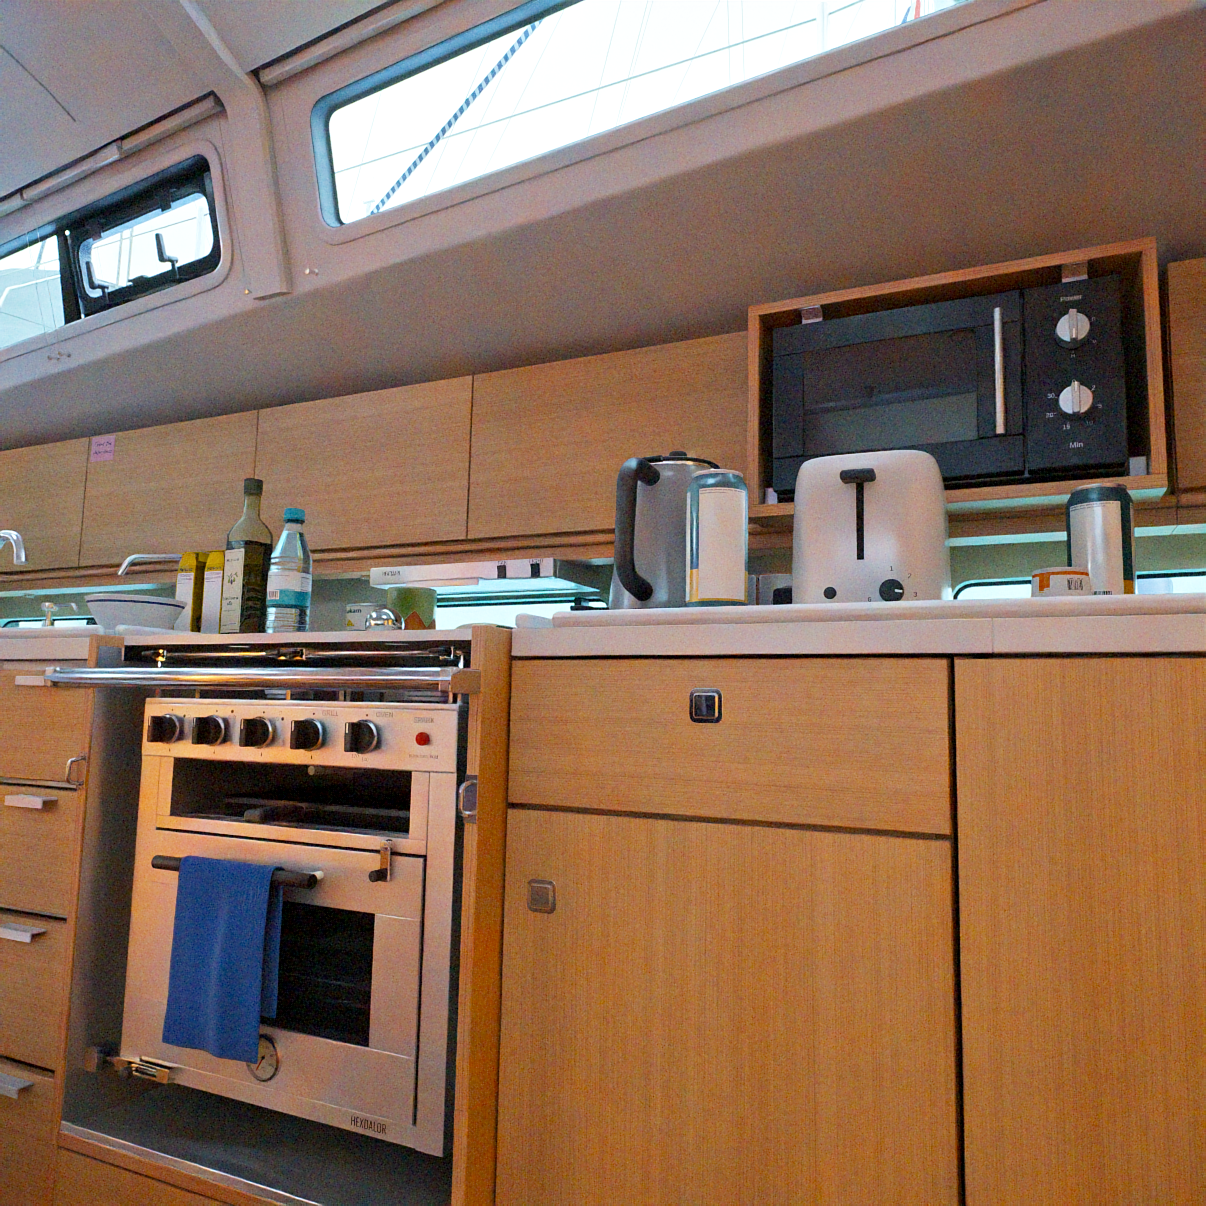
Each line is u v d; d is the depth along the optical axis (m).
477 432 1.658
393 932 1.020
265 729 1.117
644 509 1.097
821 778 0.847
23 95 1.665
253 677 1.013
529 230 1.395
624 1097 0.895
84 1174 1.126
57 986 1.252
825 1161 0.811
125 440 2.069
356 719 1.075
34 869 1.297
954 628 0.808
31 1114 1.247
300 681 0.984
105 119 1.676
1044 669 0.776
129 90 1.613
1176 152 1.119
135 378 1.952
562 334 1.608
